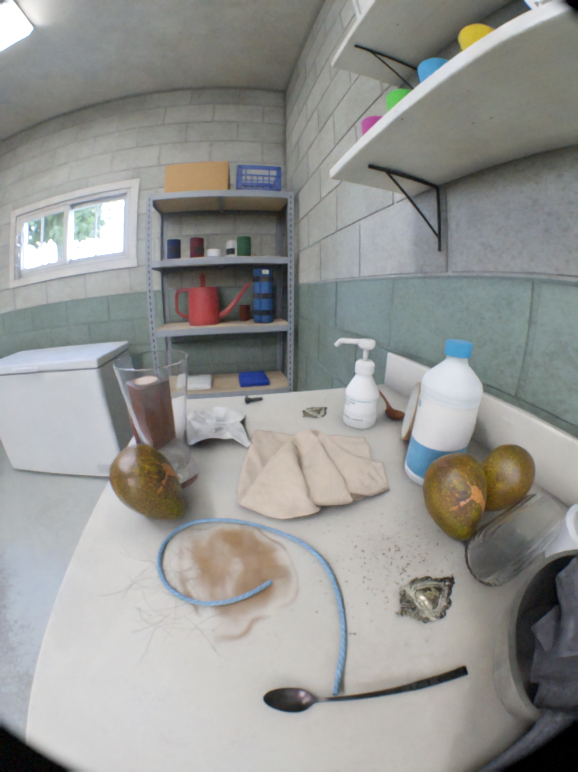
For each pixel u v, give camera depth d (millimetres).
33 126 979
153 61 872
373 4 149
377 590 170
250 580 186
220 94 1367
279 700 79
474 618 117
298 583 185
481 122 181
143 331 1810
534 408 287
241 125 1502
